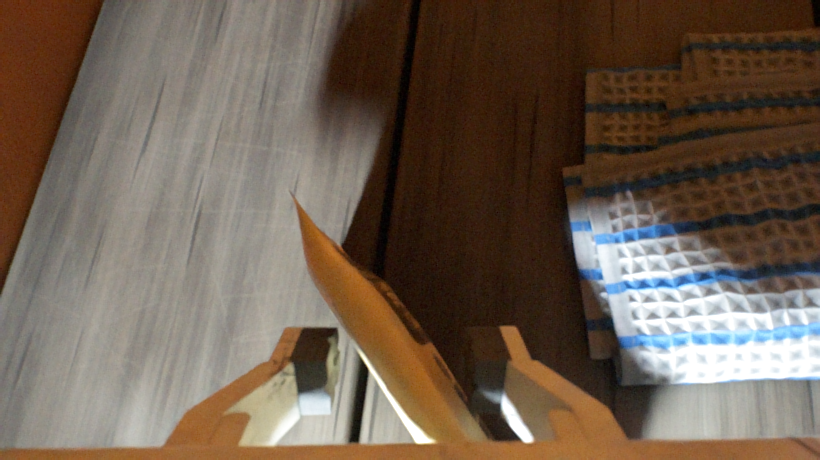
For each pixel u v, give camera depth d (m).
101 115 0.200
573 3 0.185
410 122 0.180
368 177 0.176
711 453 0.063
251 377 0.088
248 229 0.176
